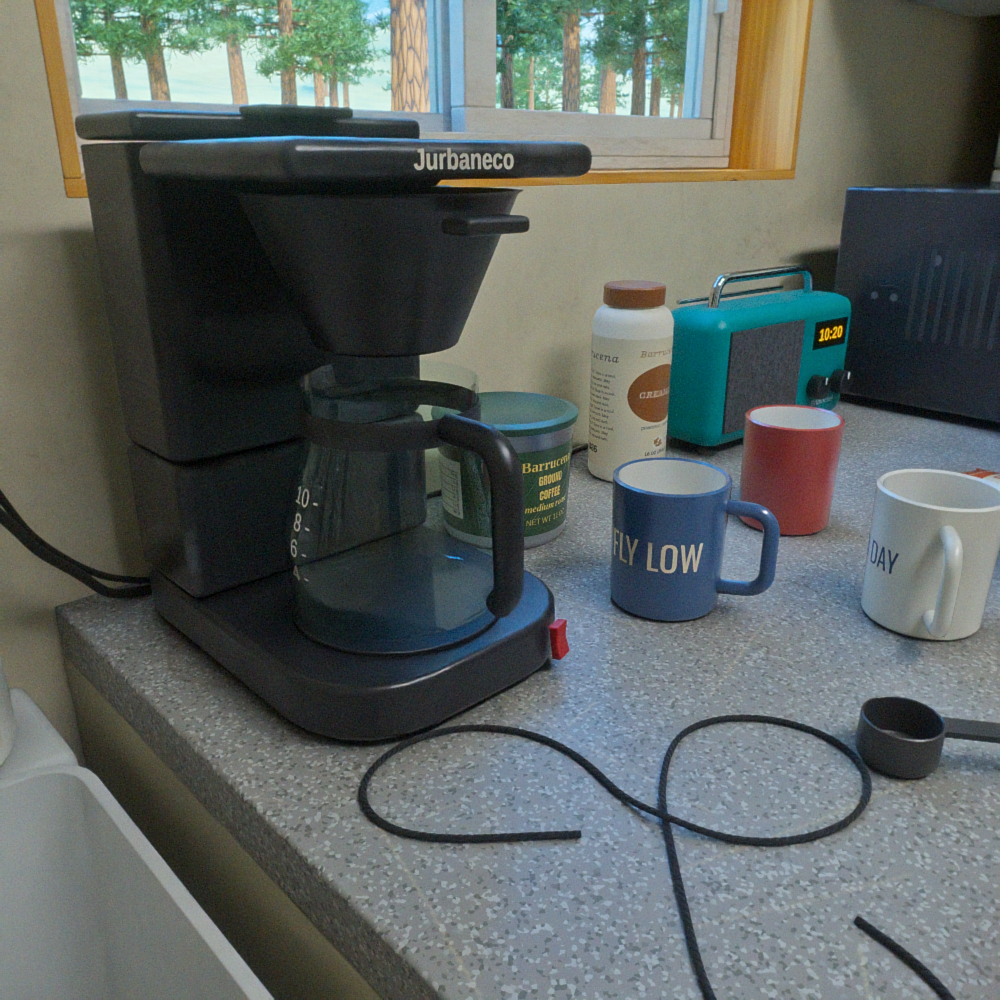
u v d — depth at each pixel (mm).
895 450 985
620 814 436
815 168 1202
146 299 497
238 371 536
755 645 588
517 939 366
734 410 943
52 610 646
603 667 563
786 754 480
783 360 975
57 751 564
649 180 975
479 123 925
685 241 1047
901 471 626
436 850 414
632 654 578
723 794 450
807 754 480
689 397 944
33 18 544
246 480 559
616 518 617
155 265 488
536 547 738
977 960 356
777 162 1173
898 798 447
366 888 392
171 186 480
